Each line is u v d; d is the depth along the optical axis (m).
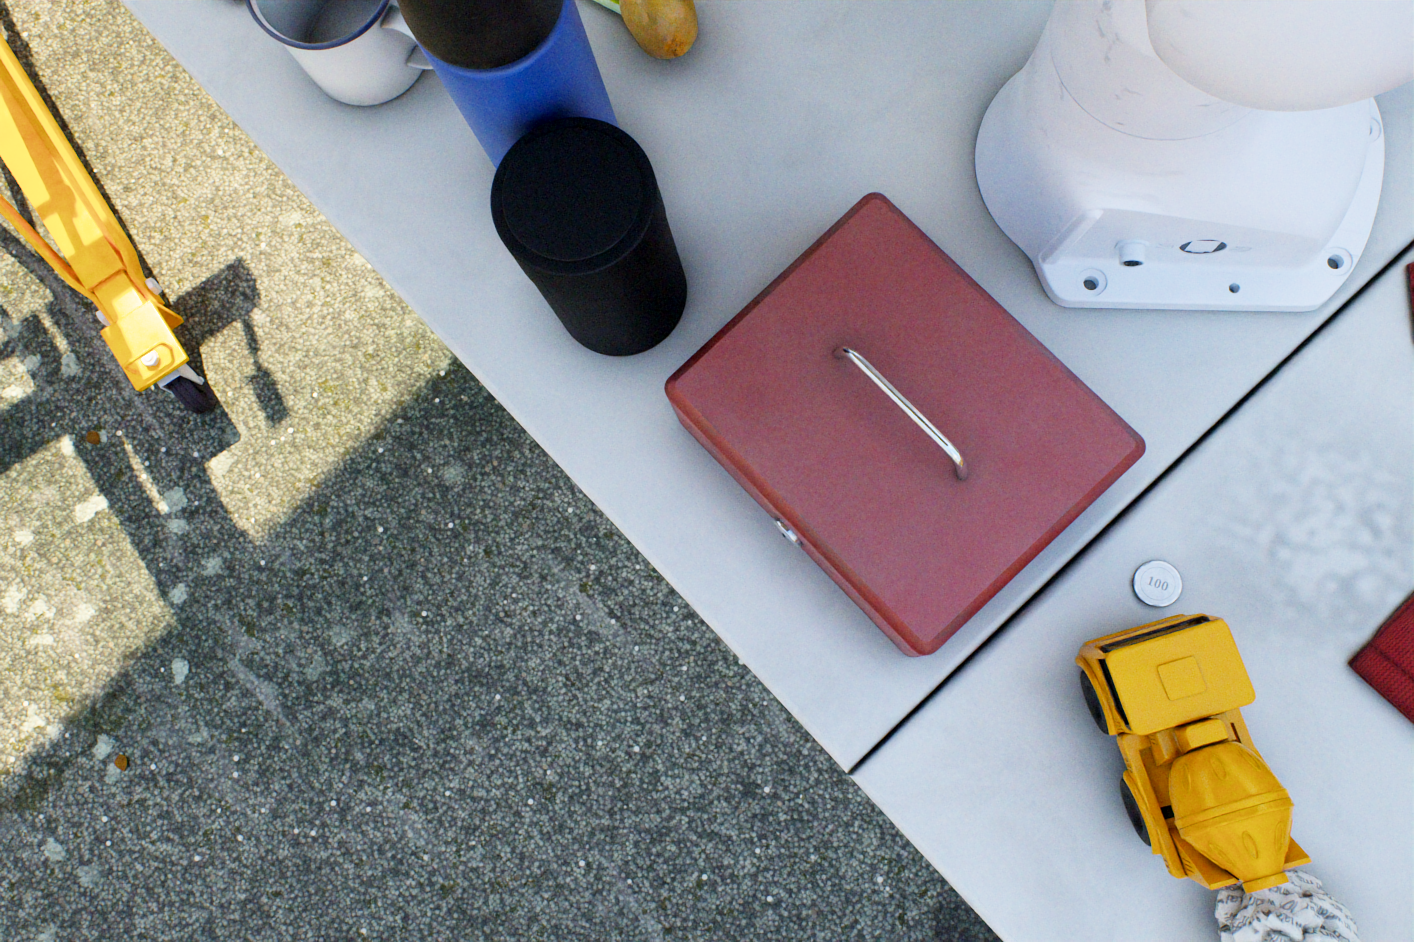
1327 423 0.686
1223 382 0.694
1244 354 0.696
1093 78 0.554
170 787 1.463
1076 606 0.683
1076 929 0.657
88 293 1.484
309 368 1.530
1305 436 0.686
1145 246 0.669
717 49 0.754
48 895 1.457
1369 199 0.693
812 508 0.620
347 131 0.768
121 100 1.610
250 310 1.549
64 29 1.633
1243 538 0.680
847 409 0.626
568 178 0.584
